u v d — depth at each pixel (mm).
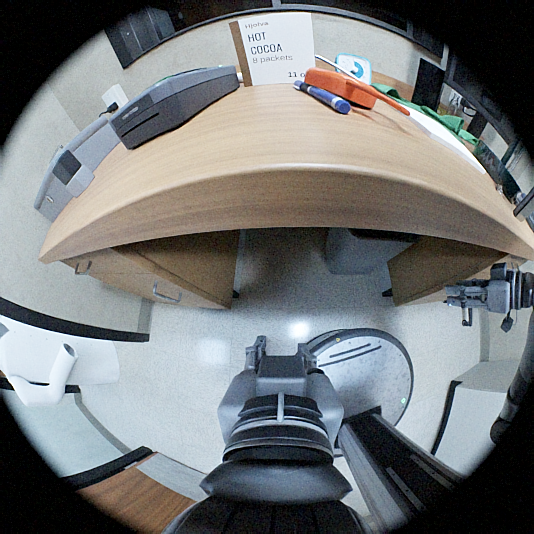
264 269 859
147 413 617
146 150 87
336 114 66
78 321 367
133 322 706
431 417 351
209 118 87
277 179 53
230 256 702
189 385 683
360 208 62
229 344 745
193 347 759
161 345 781
